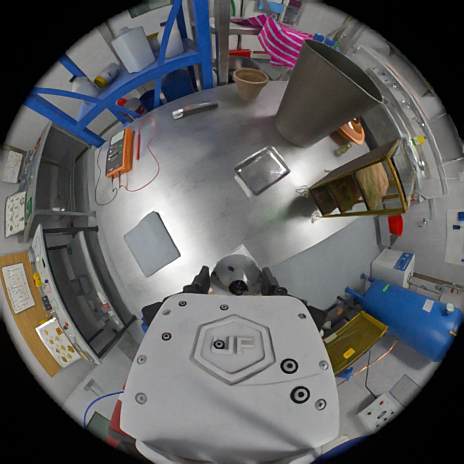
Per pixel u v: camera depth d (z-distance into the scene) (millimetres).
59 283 636
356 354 488
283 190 365
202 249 363
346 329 739
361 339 545
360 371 401
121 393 86
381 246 1271
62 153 685
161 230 339
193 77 461
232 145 352
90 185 1062
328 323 1095
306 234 373
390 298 612
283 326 60
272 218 367
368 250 1254
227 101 342
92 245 1101
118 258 352
